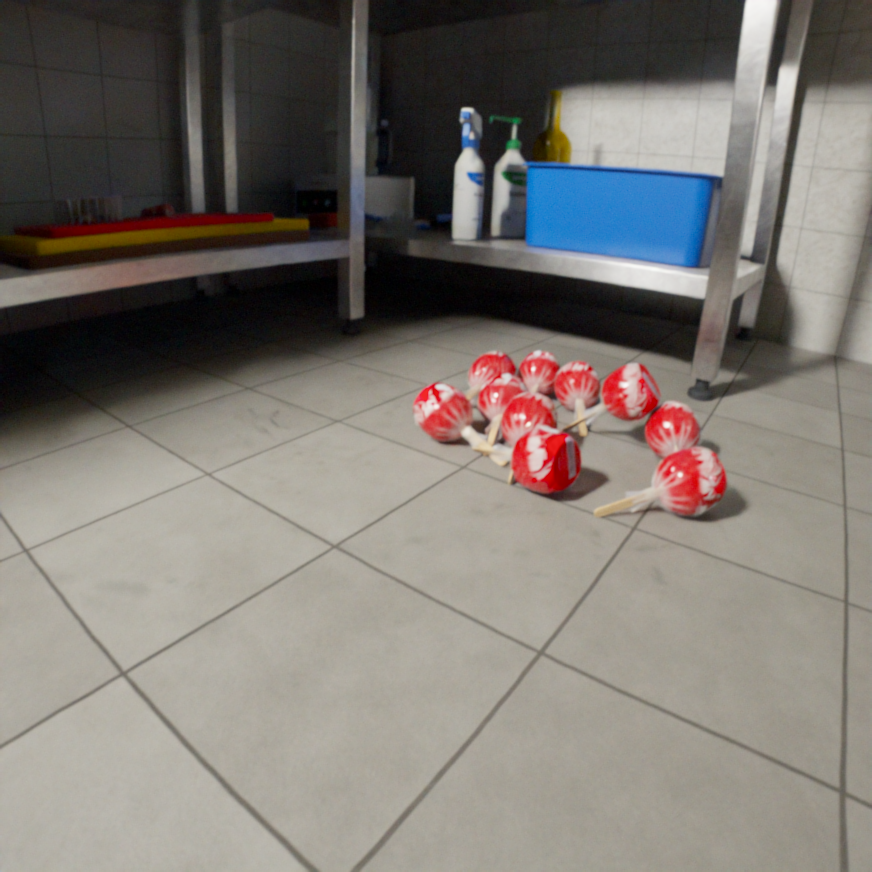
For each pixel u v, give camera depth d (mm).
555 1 1320
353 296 1130
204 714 305
